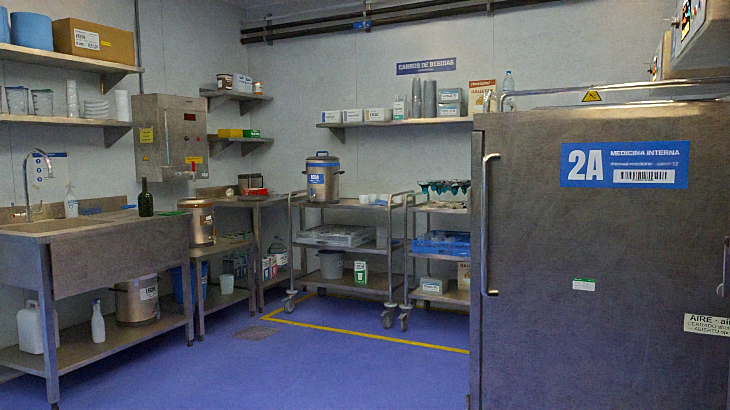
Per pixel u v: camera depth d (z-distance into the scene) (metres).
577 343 1.503
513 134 1.524
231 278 4.225
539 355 1.557
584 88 1.435
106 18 3.368
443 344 3.289
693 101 1.871
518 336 1.580
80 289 2.577
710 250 1.330
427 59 3.918
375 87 4.138
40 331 2.699
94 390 2.721
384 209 3.532
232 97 4.302
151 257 2.973
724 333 1.335
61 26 2.903
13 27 2.691
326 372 2.896
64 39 2.902
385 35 4.052
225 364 3.027
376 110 3.844
